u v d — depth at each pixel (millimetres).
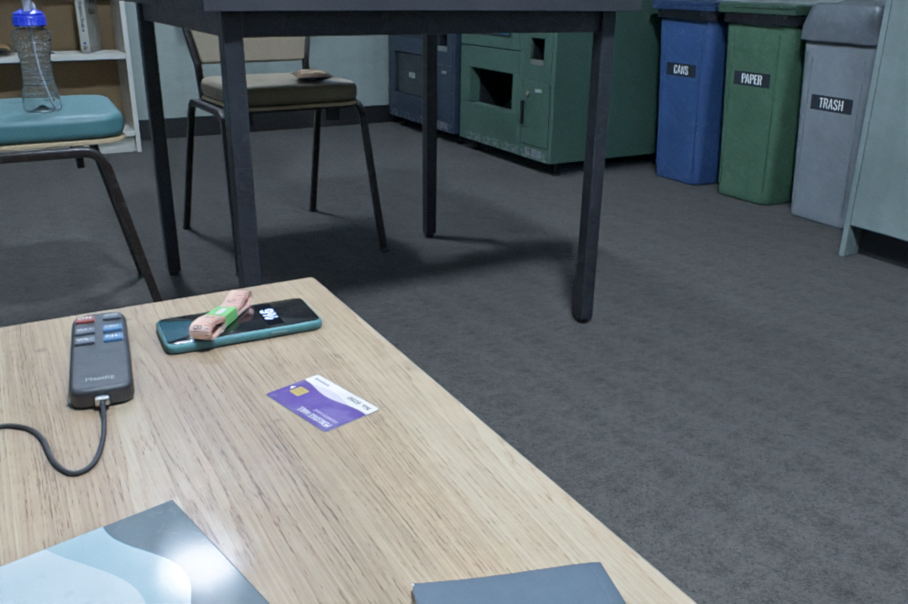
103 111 1707
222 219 2758
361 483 563
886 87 2270
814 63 2724
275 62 4326
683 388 1644
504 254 2446
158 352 755
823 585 1100
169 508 523
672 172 3427
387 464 586
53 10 3725
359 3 1388
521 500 547
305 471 575
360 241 2546
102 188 3148
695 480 1335
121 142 3802
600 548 501
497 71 3896
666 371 1716
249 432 624
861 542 1188
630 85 3476
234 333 773
